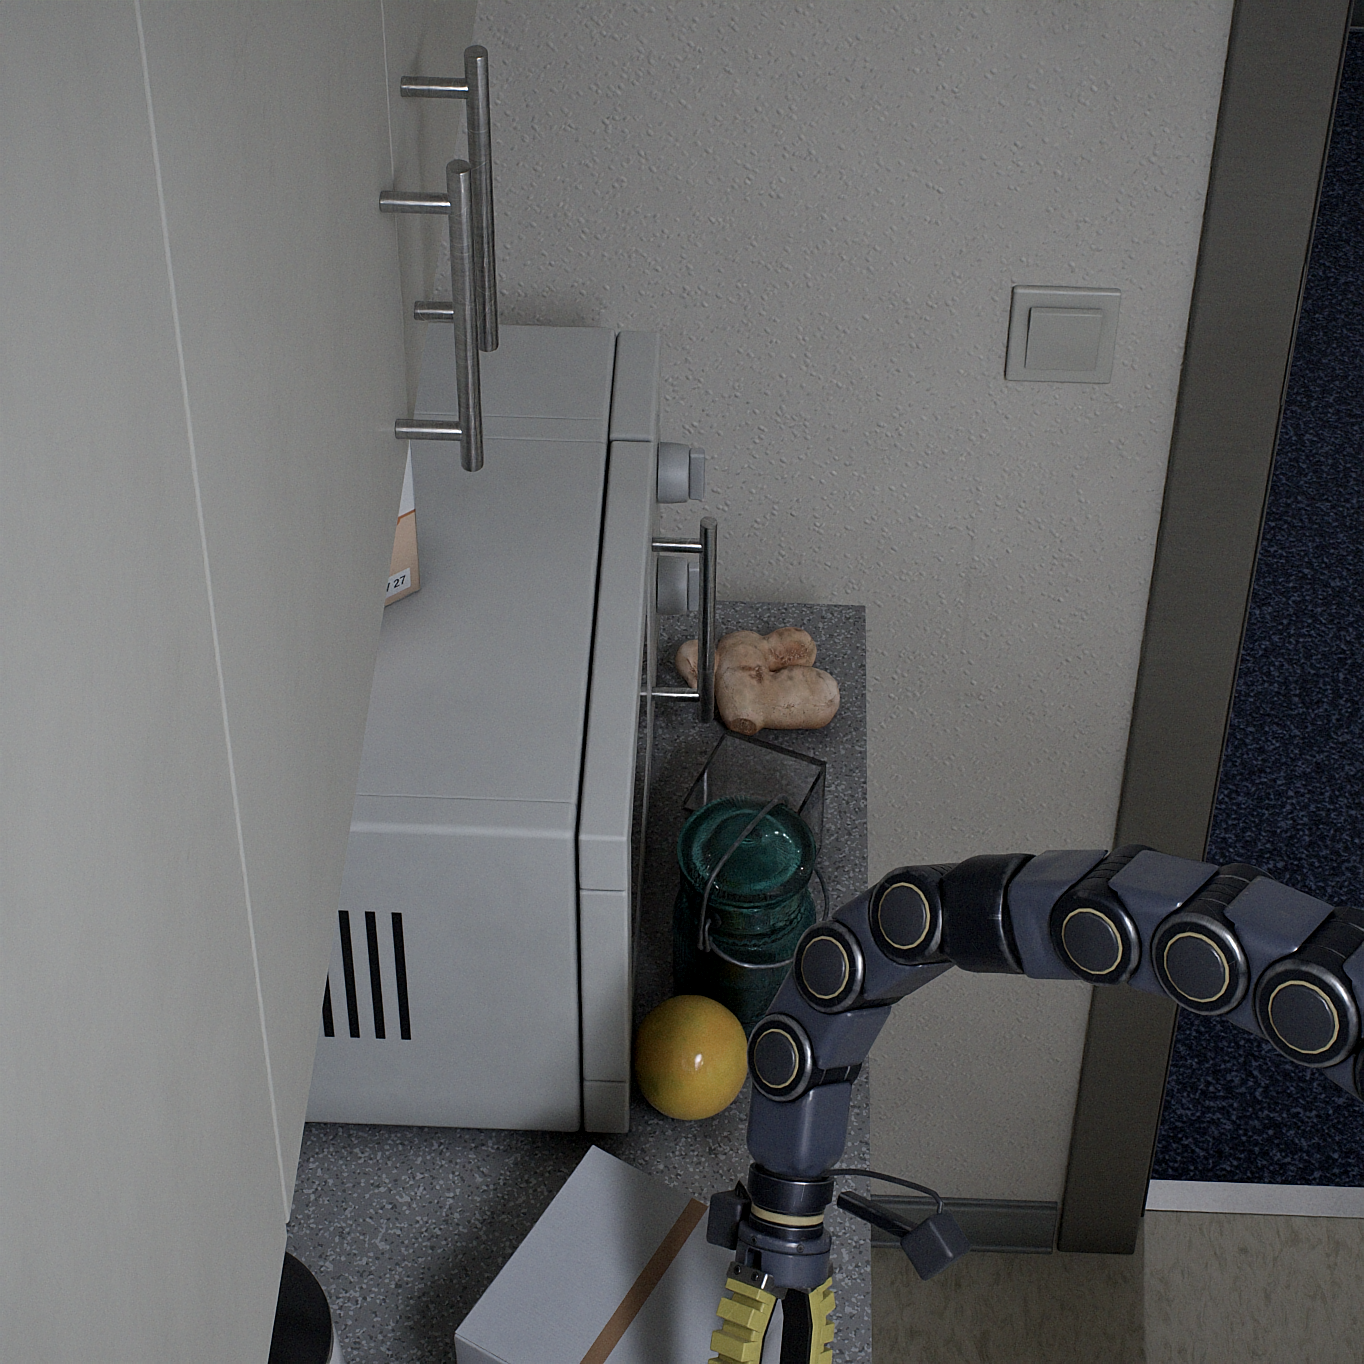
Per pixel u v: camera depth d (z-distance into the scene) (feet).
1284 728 11.531
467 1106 6.284
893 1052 9.284
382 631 6.132
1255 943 4.602
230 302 3.385
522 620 6.160
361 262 4.483
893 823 8.639
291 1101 4.036
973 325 7.496
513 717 5.966
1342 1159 10.118
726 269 7.413
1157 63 6.994
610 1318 5.662
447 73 5.607
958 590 8.060
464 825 5.763
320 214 4.053
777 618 7.500
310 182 3.955
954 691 8.298
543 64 7.055
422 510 6.392
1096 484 7.809
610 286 7.458
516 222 7.345
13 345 2.406
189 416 3.167
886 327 7.509
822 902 6.848
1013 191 7.236
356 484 4.503
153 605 3.001
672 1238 5.789
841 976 5.061
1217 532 7.847
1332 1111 10.258
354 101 4.353
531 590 6.223
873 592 8.075
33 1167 2.561
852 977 5.056
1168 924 4.669
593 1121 6.301
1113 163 7.175
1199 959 4.642
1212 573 7.938
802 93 7.081
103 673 2.779
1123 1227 9.739
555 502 6.415
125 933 2.914
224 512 3.388
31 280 2.459
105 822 2.807
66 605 2.620
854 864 6.930
